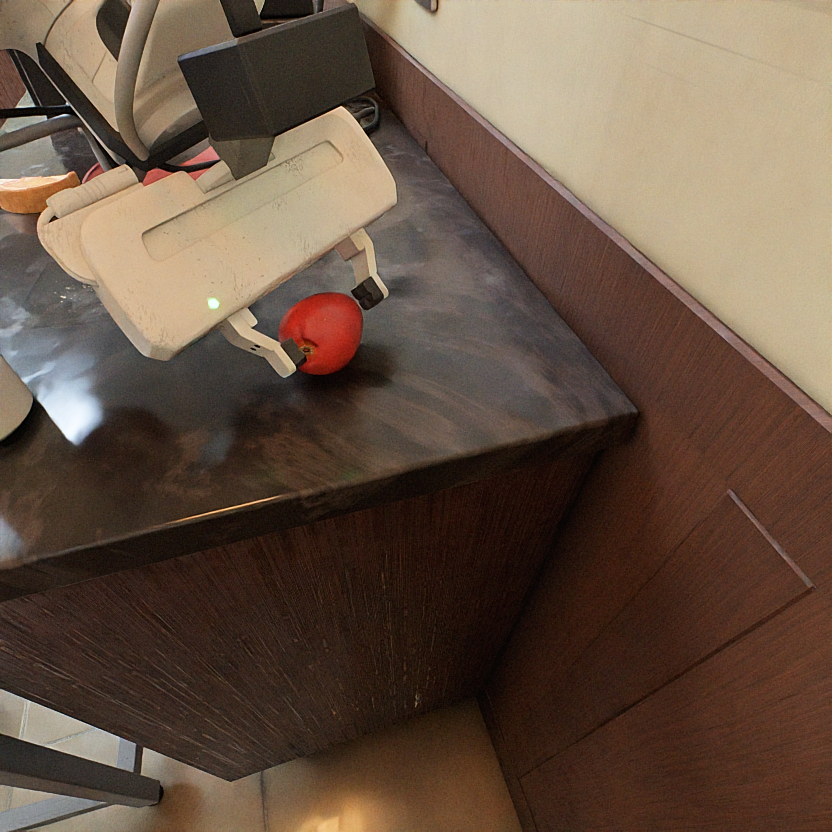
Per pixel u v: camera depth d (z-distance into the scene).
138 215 0.244
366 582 0.421
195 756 0.660
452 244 0.462
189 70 0.199
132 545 0.262
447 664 0.706
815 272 0.210
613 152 0.312
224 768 0.759
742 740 0.304
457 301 0.401
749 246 0.237
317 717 0.703
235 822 0.889
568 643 0.524
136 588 0.321
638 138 0.289
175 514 0.266
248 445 0.298
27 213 0.488
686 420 0.289
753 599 0.270
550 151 0.376
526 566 0.510
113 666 0.393
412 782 0.932
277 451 0.295
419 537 0.389
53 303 0.390
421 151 0.613
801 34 0.196
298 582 0.383
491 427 0.311
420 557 0.417
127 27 0.179
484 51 0.441
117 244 0.237
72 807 0.793
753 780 0.302
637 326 0.313
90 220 0.233
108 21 0.211
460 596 0.516
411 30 0.600
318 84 0.203
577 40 0.322
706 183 0.252
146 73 0.221
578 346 0.366
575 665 0.514
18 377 0.301
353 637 0.509
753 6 0.212
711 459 0.277
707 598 0.304
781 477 0.238
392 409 0.320
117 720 0.480
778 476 0.239
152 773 0.934
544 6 0.347
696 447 0.286
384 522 0.355
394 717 0.864
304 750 0.839
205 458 0.291
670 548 0.331
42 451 0.292
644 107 0.280
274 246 0.284
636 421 0.329
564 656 0.542
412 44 0.607
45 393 0.324
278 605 0.402
